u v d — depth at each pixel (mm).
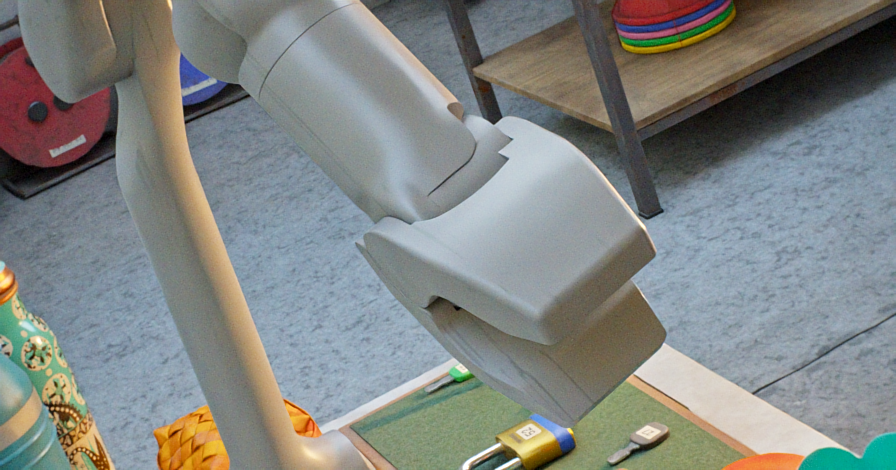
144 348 3407
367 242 896
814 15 3326
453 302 851
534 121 3768
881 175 3088
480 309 837
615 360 889
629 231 825
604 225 828
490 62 3641
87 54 1130
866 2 3302
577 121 3698
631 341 892
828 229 2983
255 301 3434
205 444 1505
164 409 3168
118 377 3335
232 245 3700
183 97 4445
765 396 2616
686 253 3065
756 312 2827
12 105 4285
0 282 1457
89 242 3961
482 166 873
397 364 3045
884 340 2646
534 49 3626
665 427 1460
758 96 3526
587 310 822
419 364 3021
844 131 3277
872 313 2719
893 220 2942
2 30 4274
